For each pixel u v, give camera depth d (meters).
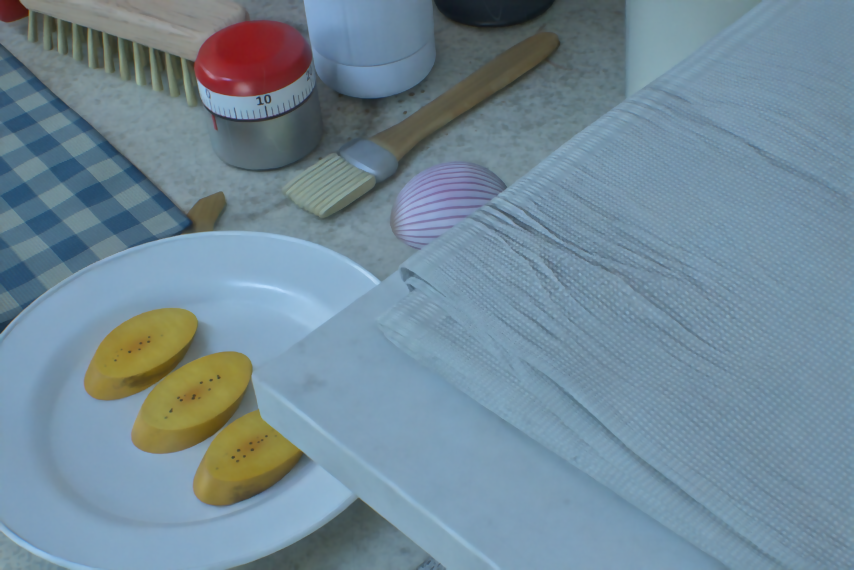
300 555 0.550
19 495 0.559
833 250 0.359
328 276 0.641
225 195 0.720
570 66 0.783
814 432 0.318
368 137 0.748
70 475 0.579
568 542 0.315
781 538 0.298
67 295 0.642
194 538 0.538
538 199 0.385
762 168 0.385
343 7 0.724
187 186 0.728
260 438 0.577
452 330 0.352
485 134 0.743
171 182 0.731
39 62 0.825
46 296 0.640
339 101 0.774
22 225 0.708
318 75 0.778
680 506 0.308
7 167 0.744
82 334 0.631
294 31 0.721
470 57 0.797
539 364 0.335
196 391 0.599
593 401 0.325
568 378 0.330
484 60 0.794
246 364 0.609
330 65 0.757
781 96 0.408
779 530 0.299
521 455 0.335
